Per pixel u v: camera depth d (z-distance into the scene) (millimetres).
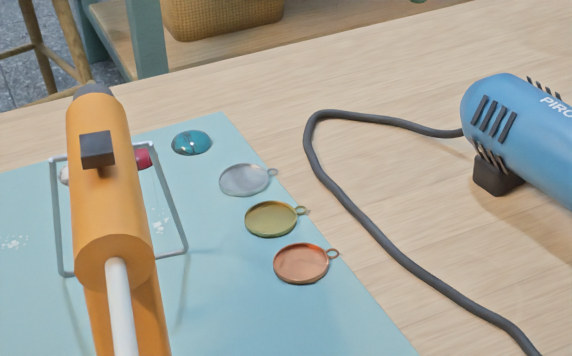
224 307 428
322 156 534
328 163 529
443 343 412
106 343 335
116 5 2192
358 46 649
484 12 696
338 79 610
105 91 393
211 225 479
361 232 477
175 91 595
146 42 1706
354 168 525
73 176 339
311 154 526
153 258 313
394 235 475
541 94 469
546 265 456
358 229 479
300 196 502
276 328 417
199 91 596
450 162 530
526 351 403
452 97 591
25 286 439
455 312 428
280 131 556
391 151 539
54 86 2154
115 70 2364
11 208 490
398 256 454
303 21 2127
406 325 421
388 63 628
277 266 451
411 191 507
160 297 341
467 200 500
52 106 579
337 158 533
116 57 2023
